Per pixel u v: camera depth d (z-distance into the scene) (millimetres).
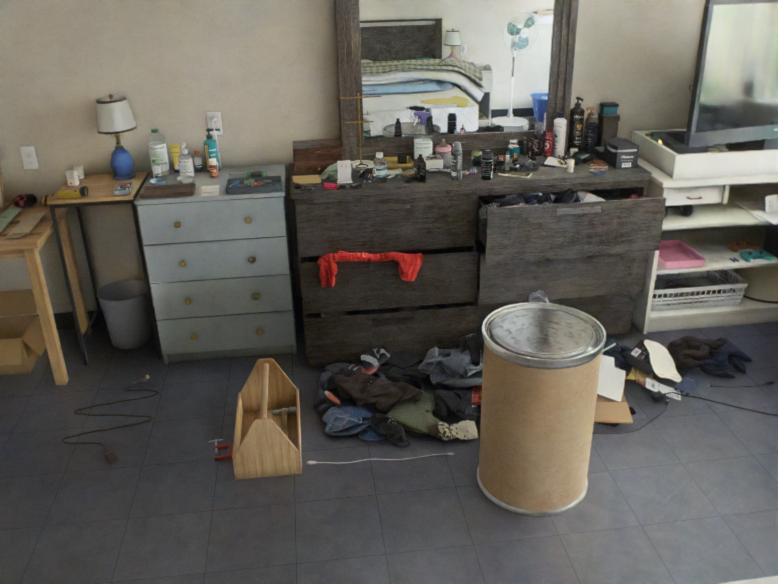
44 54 3479
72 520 2724
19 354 3571
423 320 3602
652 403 3332
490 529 2649
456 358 3363
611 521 2670
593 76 3850
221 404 3392
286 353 3797
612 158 3656
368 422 3210
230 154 3789
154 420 3288
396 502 2785
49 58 3489
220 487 2879
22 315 3811
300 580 2454
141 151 3726
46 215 3546
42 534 2660
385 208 3436
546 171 3617
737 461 2954
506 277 3571
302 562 2525
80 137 3660
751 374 3529
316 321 3532
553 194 3738
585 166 3682
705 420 3207
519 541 2593
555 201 3396
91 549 2592
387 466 2976
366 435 3134
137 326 3826
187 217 3396
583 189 3553
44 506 2794
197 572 2491
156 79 3590
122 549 2590
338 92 3725
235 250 3492
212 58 3582
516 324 2652
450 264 3544
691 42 3837
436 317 3604
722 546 2546
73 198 3386
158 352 3748
